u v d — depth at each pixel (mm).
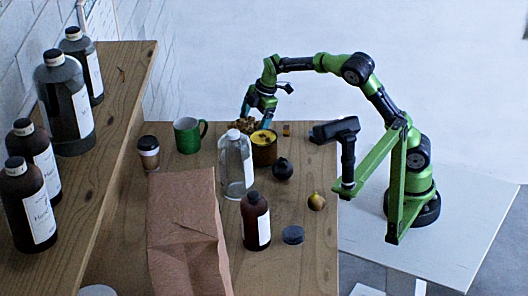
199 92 3604
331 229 2302
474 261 2357
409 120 2349
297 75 3522
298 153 2587
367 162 1990
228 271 2028
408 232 2466
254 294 2122
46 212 1405
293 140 2643
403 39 3389
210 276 1836
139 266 2224
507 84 3482
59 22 1980
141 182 2511
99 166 1620
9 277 1388
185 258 1818
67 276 1383
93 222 1489
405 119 2331
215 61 3507
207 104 3638
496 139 3649
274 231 2307
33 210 1379
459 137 3655
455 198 2578
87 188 1567
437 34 3366
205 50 3479
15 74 1707
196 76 3557
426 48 3406
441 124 3621
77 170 1613
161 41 3168
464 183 2633
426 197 2445
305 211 2367
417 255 2388
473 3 3276
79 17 2116
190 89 3598
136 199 2448
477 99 3534
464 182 2637
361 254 2403
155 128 2735
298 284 2142
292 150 2601
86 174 1602
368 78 2289
